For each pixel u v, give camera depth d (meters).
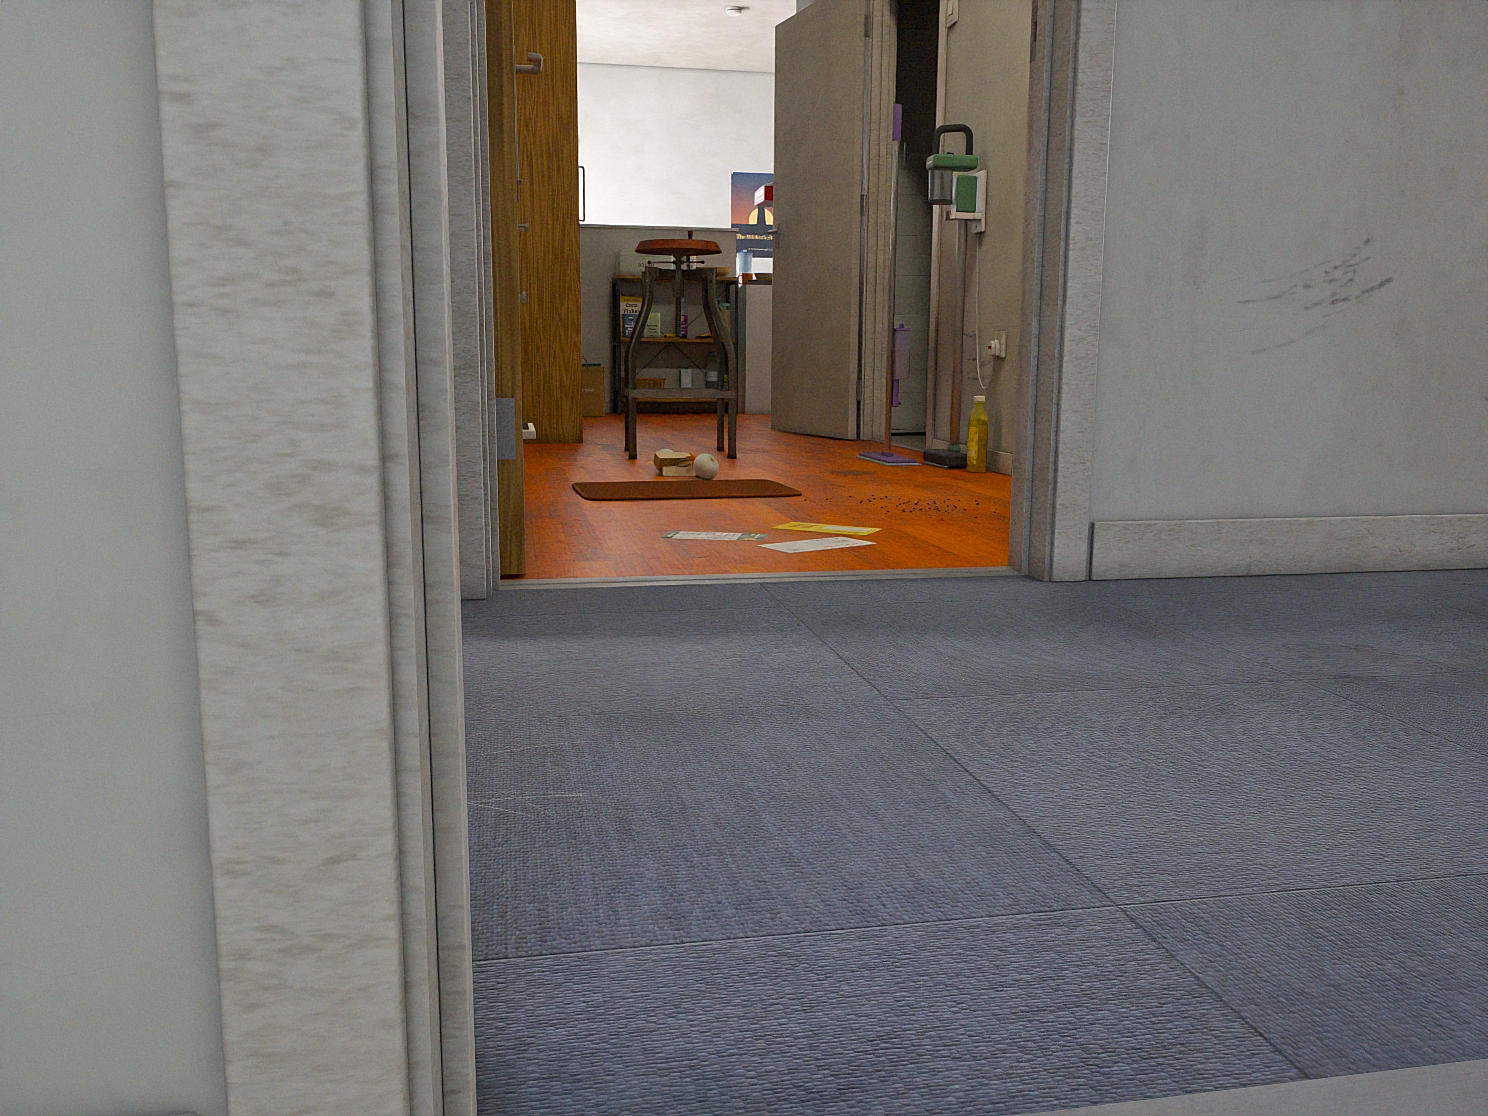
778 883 0.838
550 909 0.796
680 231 8.039
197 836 0.408
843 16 5.272
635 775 1.053
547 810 0.970
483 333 1.765
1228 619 1.712
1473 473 2.127
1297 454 2.054
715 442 5.300
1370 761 1.104
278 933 0.403
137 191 0.372
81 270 0.373
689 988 0.697
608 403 8.119
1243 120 1.938
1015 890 0.829
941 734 1.175
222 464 0.376
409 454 0.406
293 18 0.359
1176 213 1.942
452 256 1.725
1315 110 1.959
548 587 1.909
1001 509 2.969
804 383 5.839
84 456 0.382
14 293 0.370
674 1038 0.646
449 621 0.460
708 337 7.870
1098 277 1.918
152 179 0.373
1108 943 0.755
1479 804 0.998
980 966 0.725
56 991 0.407
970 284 4.169
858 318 5.509
